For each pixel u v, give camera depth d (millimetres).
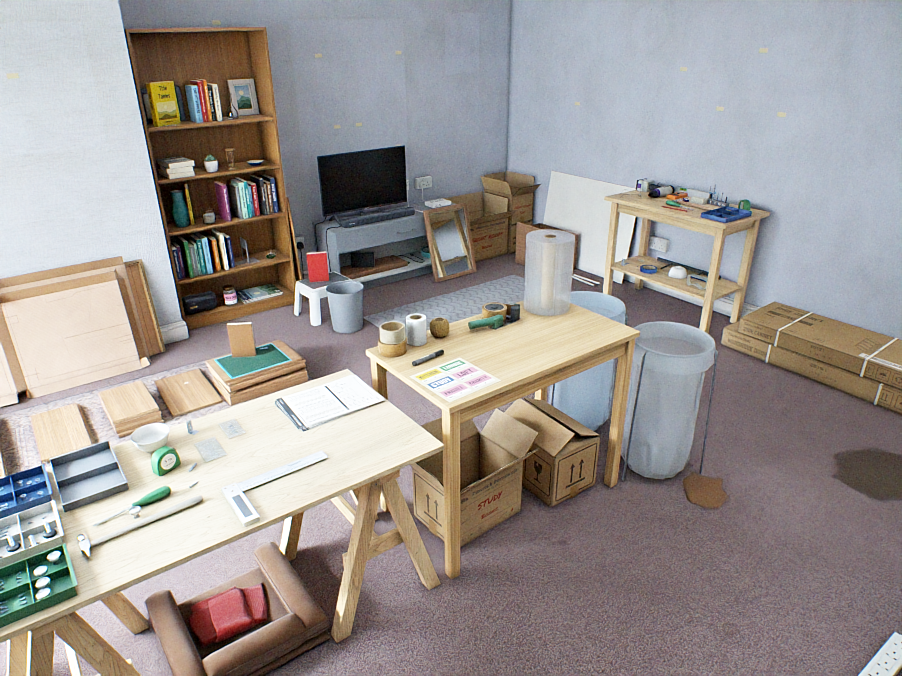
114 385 3549
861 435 3026
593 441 2600
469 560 2350
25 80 3170
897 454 2886
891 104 3247
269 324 4287
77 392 3499
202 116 3874
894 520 2498
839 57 3382
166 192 4087
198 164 4145
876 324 3587
